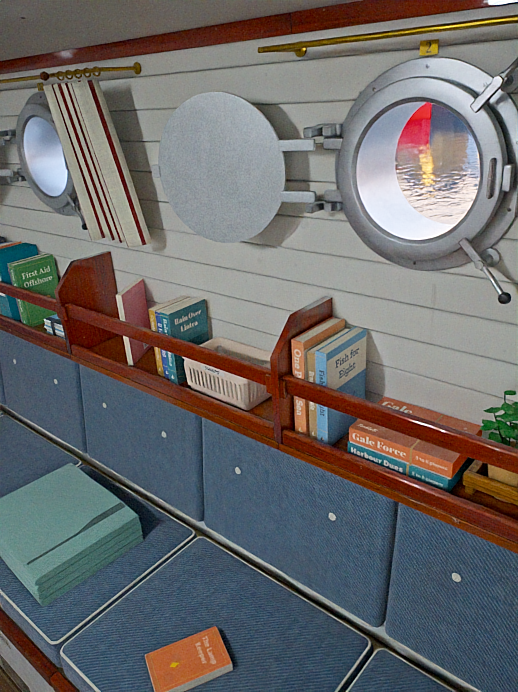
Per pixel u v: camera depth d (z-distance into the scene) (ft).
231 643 4.521
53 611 4.919
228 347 4.905
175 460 5.678
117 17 3.803
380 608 4.403
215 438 5.180
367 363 4.063
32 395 7.446
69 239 6.102
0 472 6.822
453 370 3.631
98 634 4.678
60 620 4.829
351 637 4.498
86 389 6.490
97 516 5.494
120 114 4.845
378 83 3.254
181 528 5.745
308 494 4.578
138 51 4.411
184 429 5.455
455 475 3.412
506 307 3.261
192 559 5.356
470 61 2.926
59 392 6.935
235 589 5.003
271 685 4.183
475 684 3.963
